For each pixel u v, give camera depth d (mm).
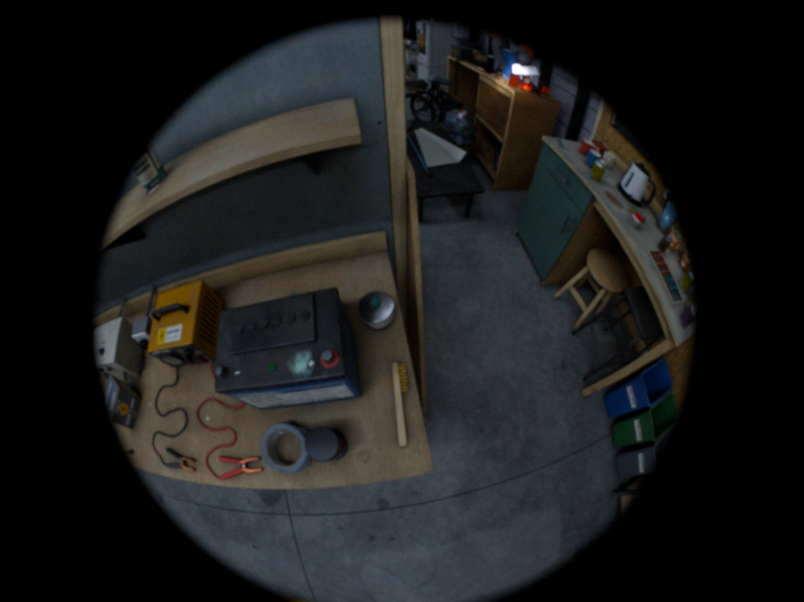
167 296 622
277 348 477
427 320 1711
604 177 1078
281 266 780
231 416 607
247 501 1223
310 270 796
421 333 955
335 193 623
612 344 1570
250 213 609
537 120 1604
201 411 609
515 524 1133
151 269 647
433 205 2173
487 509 1196
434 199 2208
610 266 1325
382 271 783
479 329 1671
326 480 542
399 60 352
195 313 592
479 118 2039
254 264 744
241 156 332
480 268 1874
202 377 654
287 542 1118
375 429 594
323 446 497
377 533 1164
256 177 526
